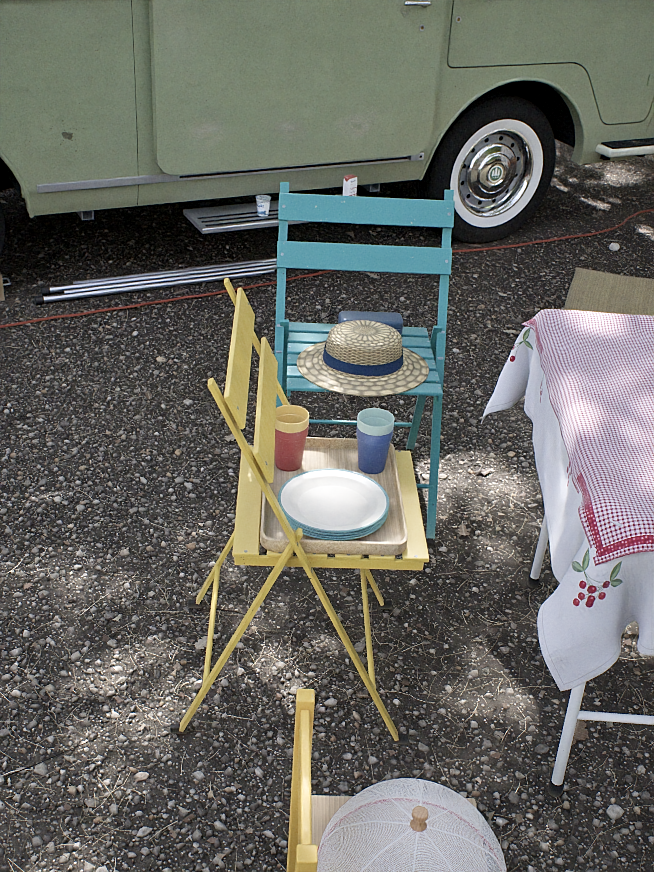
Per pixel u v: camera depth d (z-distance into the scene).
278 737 2.049
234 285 3.991
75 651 2.230
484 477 2.919
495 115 4.208
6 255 4.138
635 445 1.732
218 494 2.780
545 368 2.032
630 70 4.295
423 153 4.060
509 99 4.217
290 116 3.672
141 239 4.364
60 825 1.848
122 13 3.303
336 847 1.416
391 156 3.947
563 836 1.895
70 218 4.537
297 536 1.773
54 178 3.487
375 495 1.928
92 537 2.586
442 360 2.559
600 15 4.094
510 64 4.026
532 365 2.193
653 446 1.736
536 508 2.799
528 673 2.251
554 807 1.950
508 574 2.544
